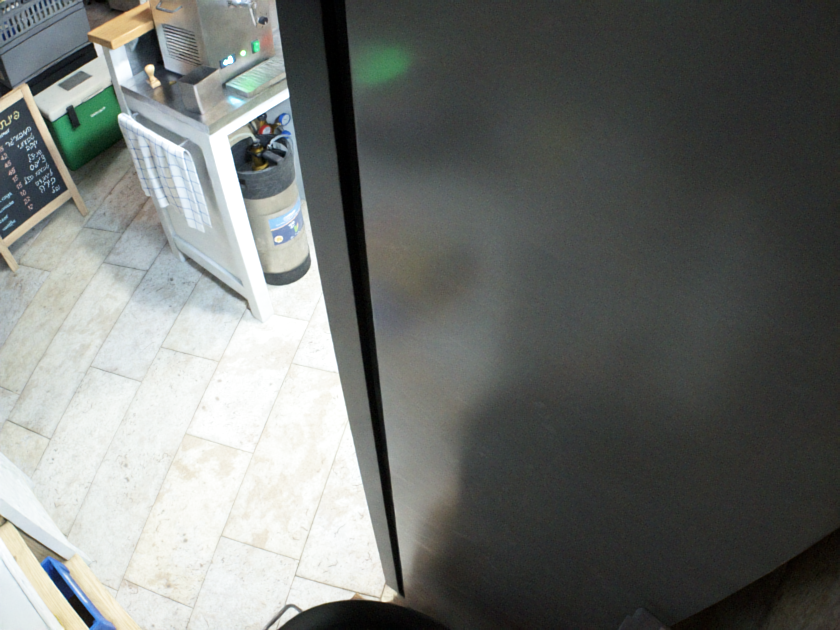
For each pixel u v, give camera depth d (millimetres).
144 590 1620
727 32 207
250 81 1689
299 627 967
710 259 290
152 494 1833
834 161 209
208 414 2032
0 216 2342
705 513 428
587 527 572
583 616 761
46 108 2665
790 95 206
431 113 353
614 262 337
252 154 2001
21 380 2105
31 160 2382
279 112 2390
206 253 2270
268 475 1891
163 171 1802
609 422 437
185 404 2056
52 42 2832
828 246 235
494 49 293
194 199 1796
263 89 1682
